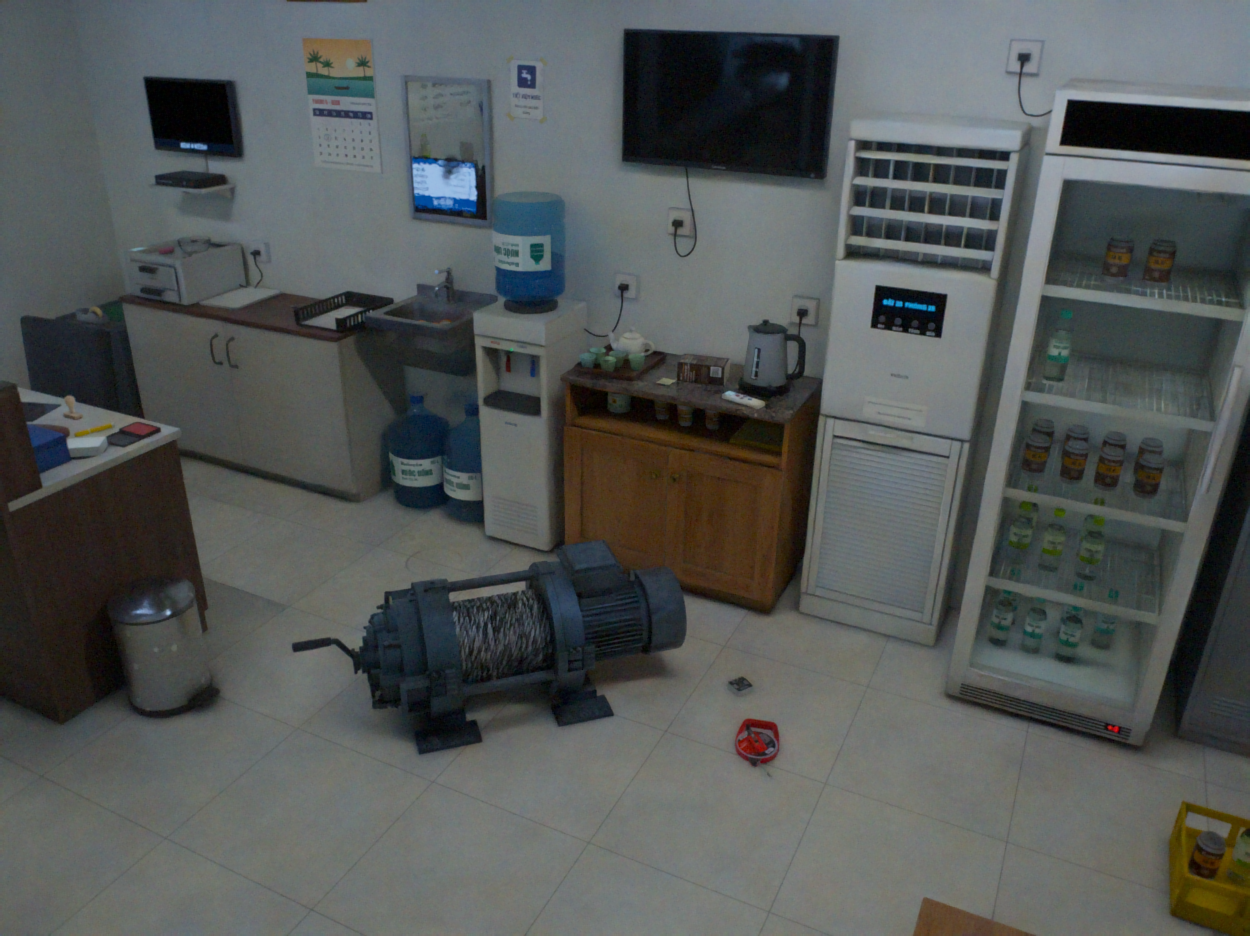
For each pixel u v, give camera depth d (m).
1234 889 2.325
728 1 3.231
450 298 4.095
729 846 2.617
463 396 4.338
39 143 4.487
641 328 3.827
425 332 3.839
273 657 3.332
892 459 3.263
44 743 2.918
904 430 3.300
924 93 3.077
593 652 2.943
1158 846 2.630
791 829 2.674
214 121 4.303
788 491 3.433
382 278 4.291
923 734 3.035
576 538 3.816
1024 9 2.873
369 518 4.239
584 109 3.593
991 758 2.940
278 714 3.066
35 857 2.526
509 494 3.948
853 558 3.452
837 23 3.111
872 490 3.332
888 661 3.374
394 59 3.860
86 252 4.814
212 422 4.516
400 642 2.843
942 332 3.026
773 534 3.426
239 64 4.199
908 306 3.040
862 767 2.899
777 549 3.465
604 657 3.107
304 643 2.725
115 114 4.628
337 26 3.917
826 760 2.924
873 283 3.063
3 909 2.376
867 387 3.196
